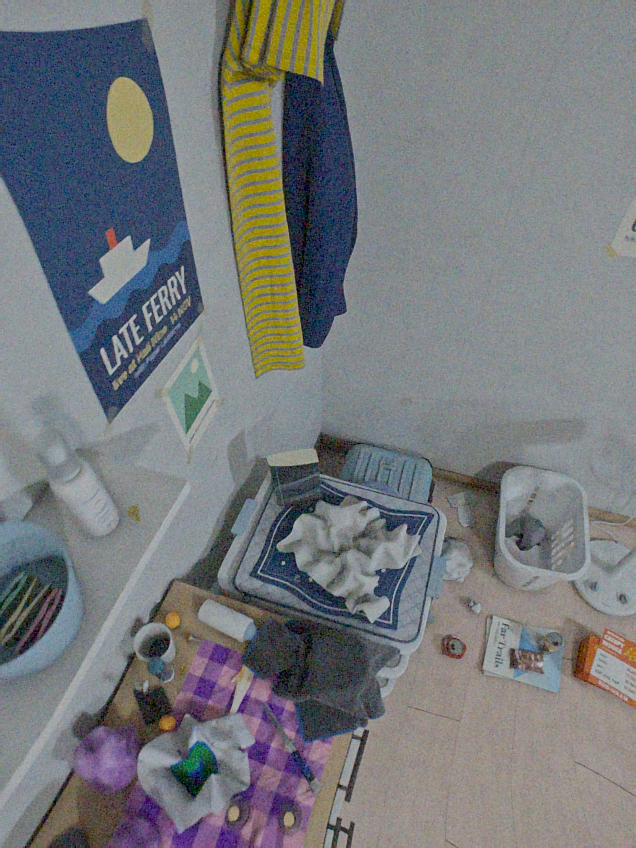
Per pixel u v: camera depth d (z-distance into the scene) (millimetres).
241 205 886
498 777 1421
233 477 1236
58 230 503
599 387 1534
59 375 570
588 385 1544
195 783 756
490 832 1350
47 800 762
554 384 1590
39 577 509
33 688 439
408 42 1018
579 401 1605
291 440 1712
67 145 482
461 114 1085
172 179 677
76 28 479
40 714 426
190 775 745
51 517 563
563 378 1559
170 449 883
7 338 478
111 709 844
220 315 943
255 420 1290
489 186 1193
